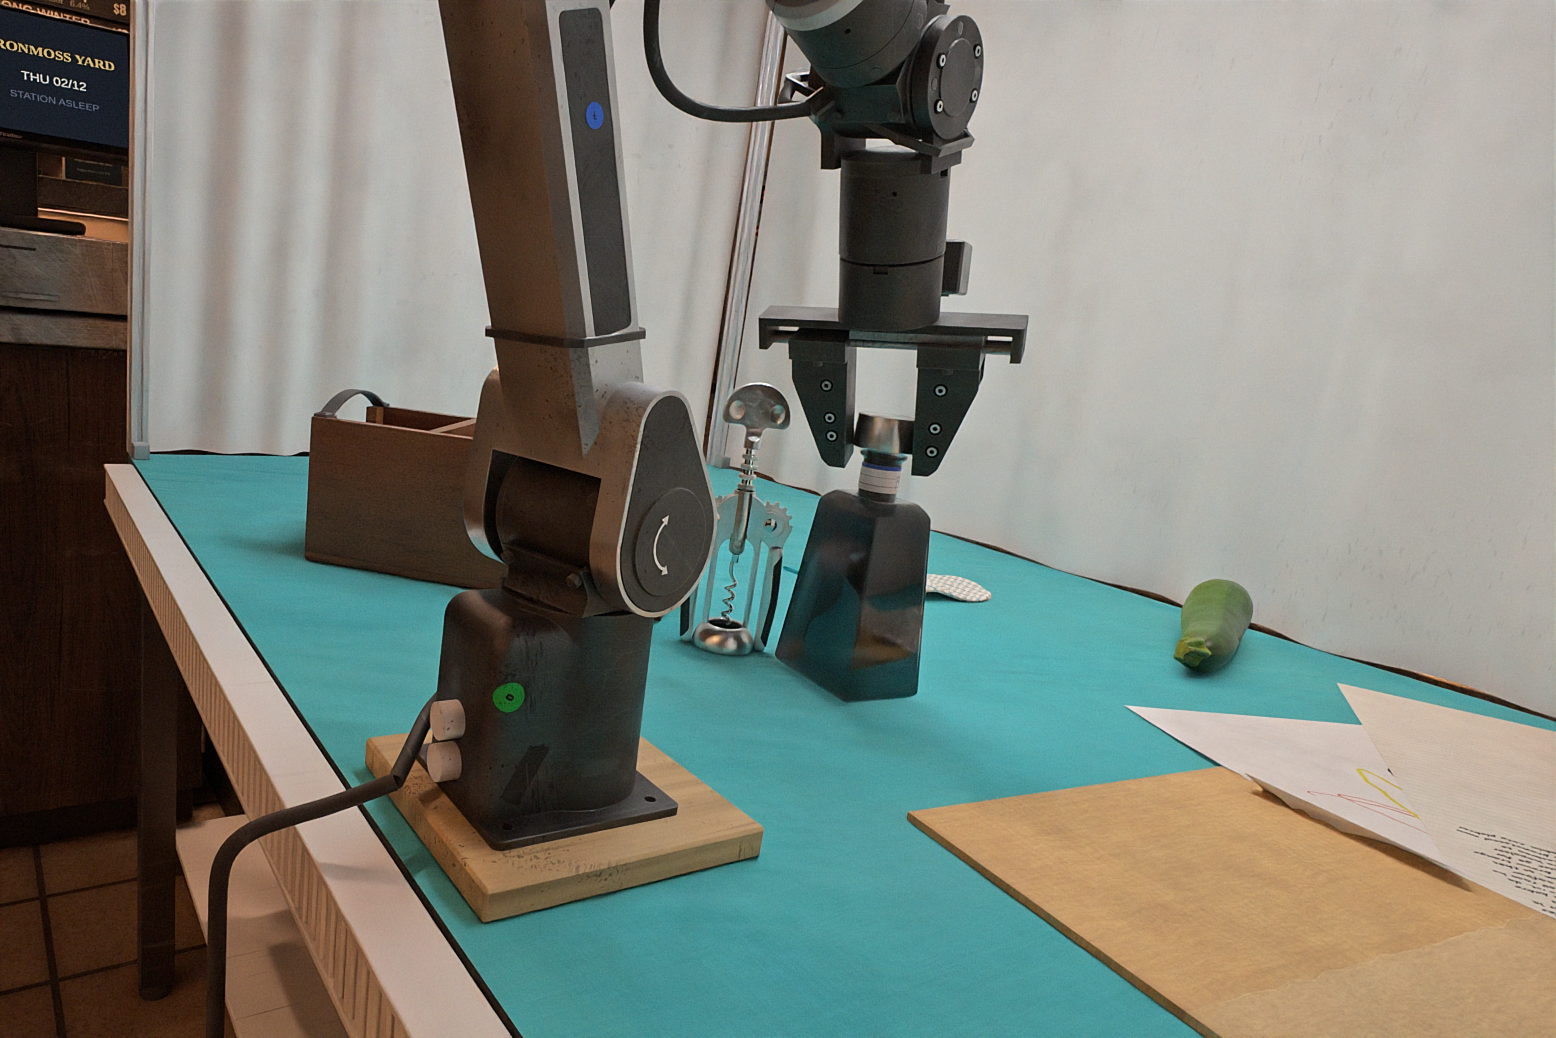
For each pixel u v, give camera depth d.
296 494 1.037
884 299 0.541
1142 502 1.026
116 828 1.665
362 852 0.404
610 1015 0.322
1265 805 0.527
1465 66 0.789
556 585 0.398
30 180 1.510
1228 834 0.489
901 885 0.419
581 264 0.345
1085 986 0.364
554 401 0.375
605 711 0.406
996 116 1.152
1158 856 0.459
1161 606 0.972
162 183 1.114
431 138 1.259
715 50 1.418
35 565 1.423
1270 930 0.407
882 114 0.493
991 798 0.510
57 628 1.460
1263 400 0.922
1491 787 0.598
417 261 1.291
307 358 1.264
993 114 1.155
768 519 0.677
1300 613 0.895
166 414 1.184
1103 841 0.468
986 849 0.448
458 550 0.765
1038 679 0.708
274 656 0.593
